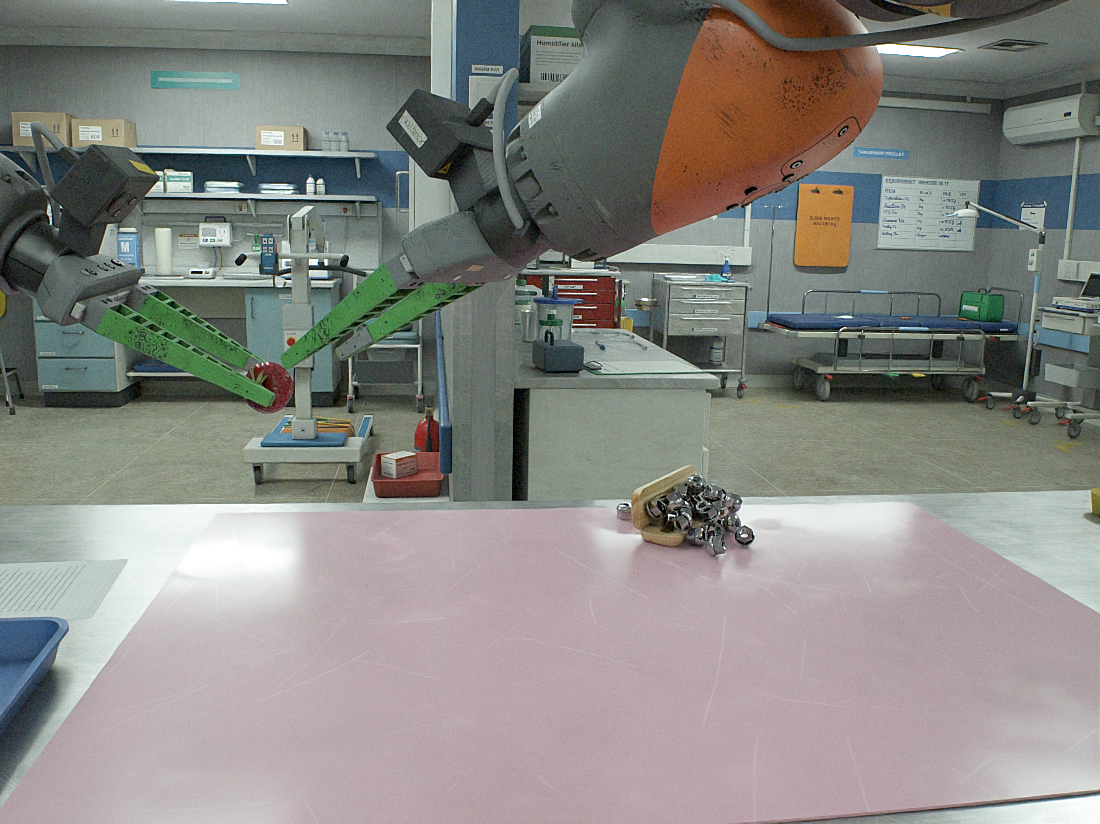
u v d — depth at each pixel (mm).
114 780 612
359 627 870
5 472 4557
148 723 686
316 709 718
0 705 641
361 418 6095
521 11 5604
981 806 612
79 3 5451
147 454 5002
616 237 524
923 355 7535
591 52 497
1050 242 7042
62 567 999
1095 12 5016
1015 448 5686
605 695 754
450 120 553
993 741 689
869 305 7797
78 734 666
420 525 1175
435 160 551
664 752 671
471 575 1010
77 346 6073
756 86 448
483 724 704
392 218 6754
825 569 1052
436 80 2661
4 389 6184
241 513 1202
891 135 7531
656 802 610
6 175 594
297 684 756
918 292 7690
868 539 1161
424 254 531
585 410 2441
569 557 1074
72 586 948
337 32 6306
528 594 961
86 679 755
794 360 7527
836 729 706
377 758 653
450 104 578
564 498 2481
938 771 649
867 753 673
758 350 7744
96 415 5972
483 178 565
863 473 4991
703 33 448
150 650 806
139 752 647
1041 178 7136
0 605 892
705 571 1039
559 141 500
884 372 7137
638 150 480
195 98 6407
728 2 437
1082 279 6613
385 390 6986
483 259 550
